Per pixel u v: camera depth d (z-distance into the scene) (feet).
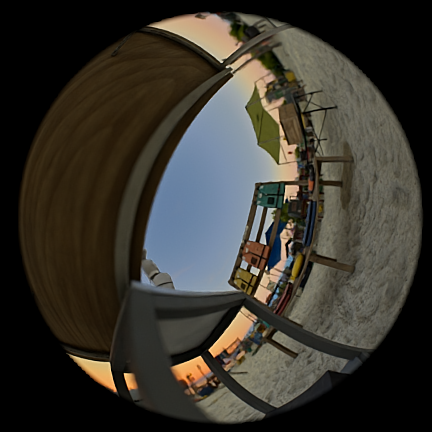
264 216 4.864
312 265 5.184
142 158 0.358
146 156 0.369
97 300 0.233
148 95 0.279
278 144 13.782
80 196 0.206
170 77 0.284
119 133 0.280
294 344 1.290
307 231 1.988
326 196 4.615
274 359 1.378
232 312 0.942
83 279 0.194
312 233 1.887
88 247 0.255
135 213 0.452
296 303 4.777
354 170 1.070
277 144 13.548
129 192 0.351
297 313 3.299
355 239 1.070
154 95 0.305
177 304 0.400
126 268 0.364
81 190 0.205
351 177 1.299
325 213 4.666
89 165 0.211
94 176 0.251
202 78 0.445
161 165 0.518
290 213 7.653
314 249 6.234
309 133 6.905
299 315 2.836
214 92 0.593
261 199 4.980
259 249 4.375
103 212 0.324
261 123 11.879
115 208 0.373
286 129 2.902
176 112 0.389
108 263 0.346
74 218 0.186
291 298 1.724
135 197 0.376
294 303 5.370
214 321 0.824
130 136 0.334
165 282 1.163
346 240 1.525
